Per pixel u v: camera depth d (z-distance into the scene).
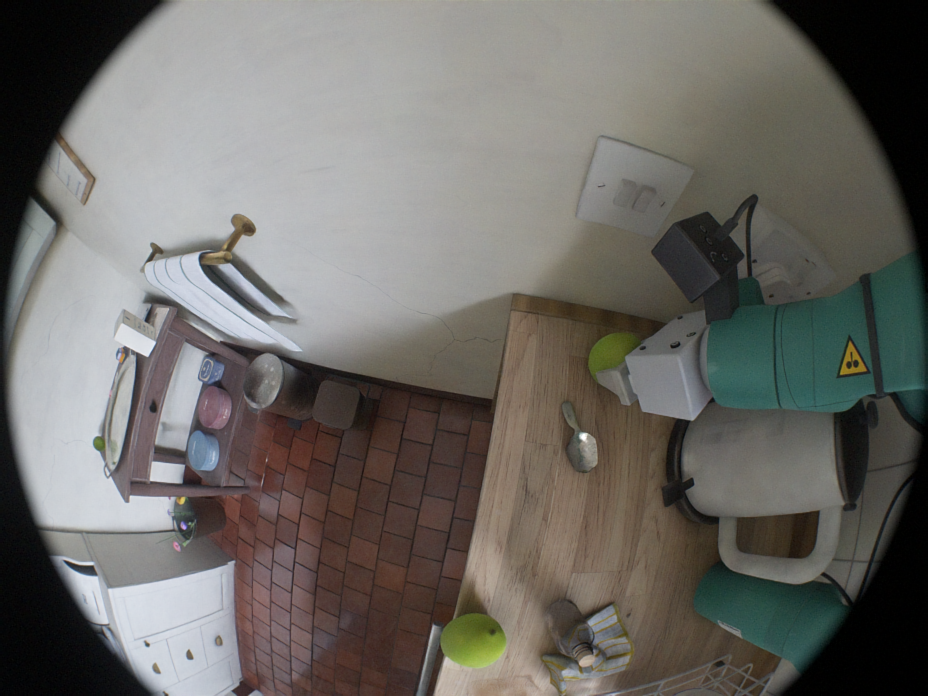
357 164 0.202
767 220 0.115
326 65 0.106
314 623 0.787
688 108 0.092
